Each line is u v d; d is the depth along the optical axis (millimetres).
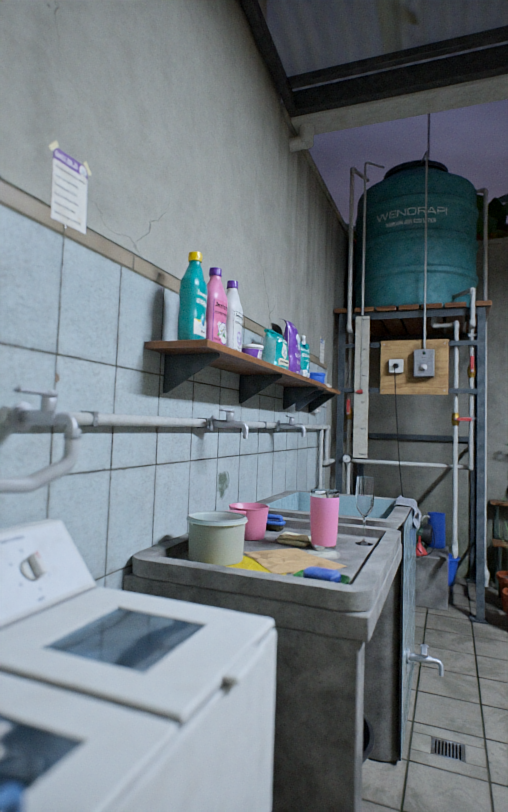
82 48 1106
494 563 3788
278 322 2376
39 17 990
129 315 1275
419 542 3280
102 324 1177
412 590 2125
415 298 3292
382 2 1946
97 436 1163
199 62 1616
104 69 1176
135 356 1301
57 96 1037
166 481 1448
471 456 3098
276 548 1534
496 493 3838
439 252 3296
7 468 927
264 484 2214
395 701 1720
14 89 935
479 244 3993
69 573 894
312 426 2833
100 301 1169
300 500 2470
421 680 2271
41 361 1002
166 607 826
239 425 1593
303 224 2763
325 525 1505
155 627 850
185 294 1332
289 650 1089
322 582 1105
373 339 4224
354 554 1493
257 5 1922
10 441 933
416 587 3229
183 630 831
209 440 1705
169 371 1419
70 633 723
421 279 3292
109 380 1202
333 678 1050
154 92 1374
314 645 1070
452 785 1604
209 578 1170
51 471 825
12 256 934
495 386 3895
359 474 4192
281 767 1077
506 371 3874
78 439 857
